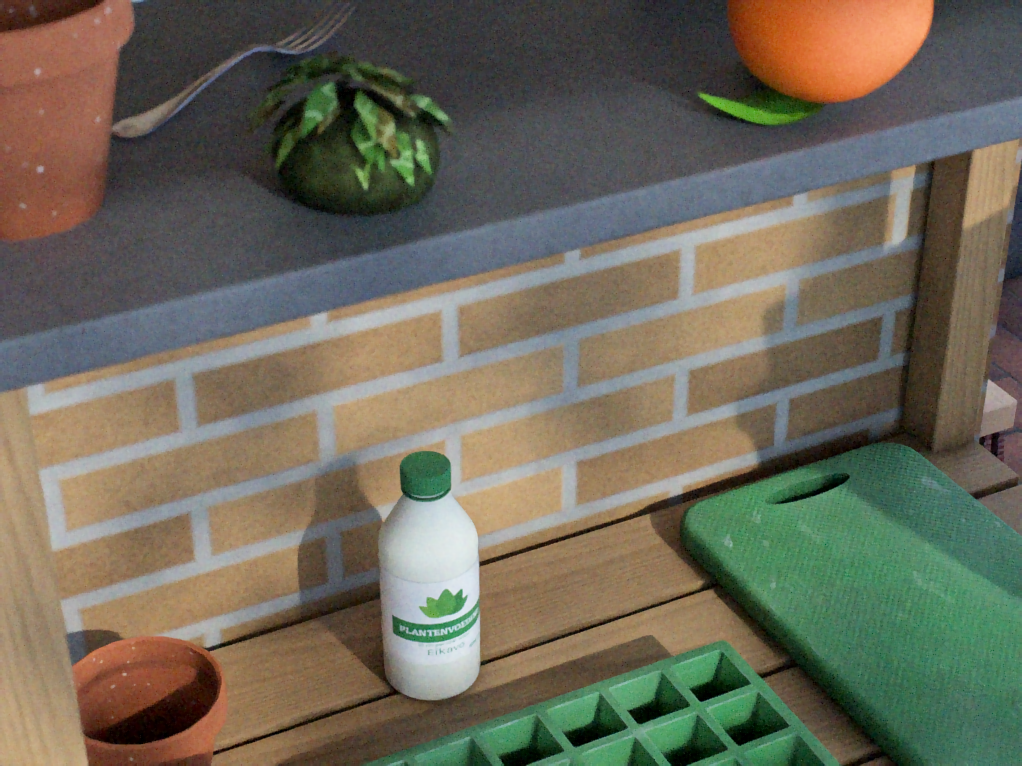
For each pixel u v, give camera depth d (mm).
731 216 1621
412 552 1436
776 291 1687
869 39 915
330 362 1504
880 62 926
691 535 1650
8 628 893
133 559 1509
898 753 1437
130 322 821
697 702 1436
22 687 914
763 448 1776
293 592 1601
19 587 885
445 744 1399
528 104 994
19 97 822
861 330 1759
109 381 1421
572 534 1716
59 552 1474
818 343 1742
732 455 1761
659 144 954
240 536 1547
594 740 1462
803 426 1786
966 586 1585
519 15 1096
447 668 1492
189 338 838
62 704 929
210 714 1345
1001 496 1737
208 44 1062
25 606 892
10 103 823
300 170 883
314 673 1539
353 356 1512
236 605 1579
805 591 1580
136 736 1435
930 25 1081
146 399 1443
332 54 906
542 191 912
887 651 1517
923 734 1438
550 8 1104
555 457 1662
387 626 1489
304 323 1475
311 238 873
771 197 953
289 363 1487
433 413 1576
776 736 1405
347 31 1077
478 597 1492
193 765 1362
